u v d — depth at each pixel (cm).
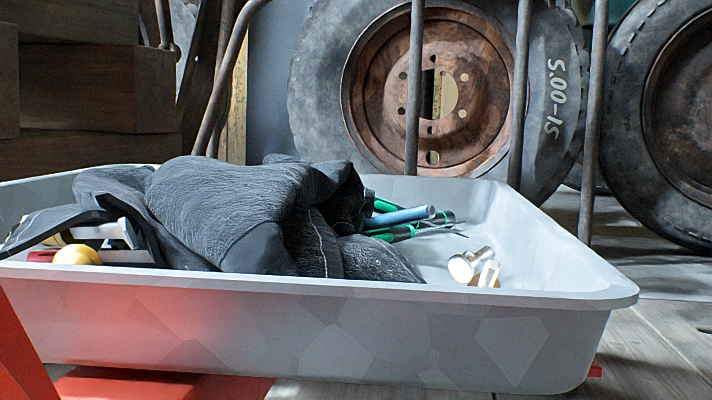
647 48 152.4
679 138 159.3
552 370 27.2
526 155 150.4
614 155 155.7
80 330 28.5
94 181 49.4
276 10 178.9
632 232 190.5
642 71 153.3
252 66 182.5
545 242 40.7
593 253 34.2
